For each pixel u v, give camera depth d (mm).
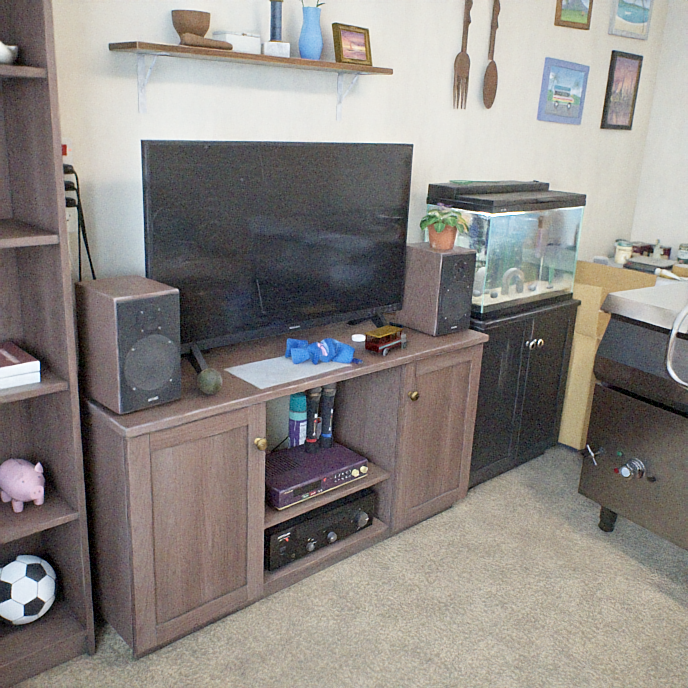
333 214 2253
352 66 2264
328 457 2383
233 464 1950
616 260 3785
